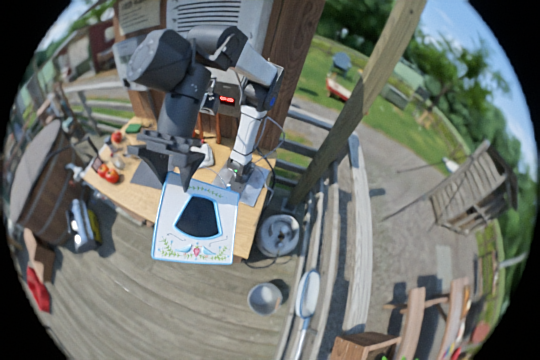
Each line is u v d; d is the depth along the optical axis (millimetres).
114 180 524
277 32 371
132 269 976
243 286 1159
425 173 2772
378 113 3748
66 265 619
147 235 1183
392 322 1045
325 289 653
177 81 147
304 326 560
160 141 161
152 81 121
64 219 707
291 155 2045
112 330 541
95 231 934
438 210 2001
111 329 542
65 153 736
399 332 952
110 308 674
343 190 1907
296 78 498
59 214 635
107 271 862
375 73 474
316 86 3608
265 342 906
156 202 562
